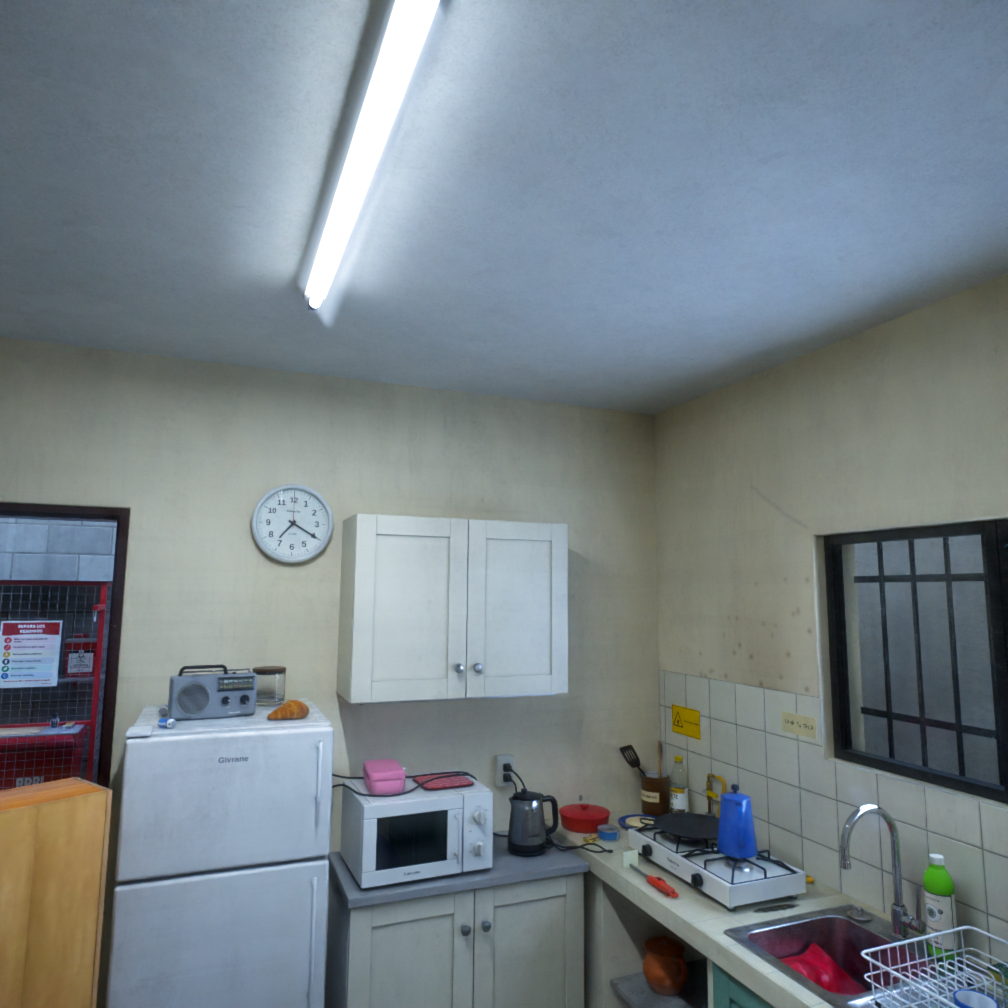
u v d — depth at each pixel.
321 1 1.050
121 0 1.051
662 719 3.244
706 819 2.667
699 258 1.842
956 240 1.739
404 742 2.817
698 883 2.231
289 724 2.124
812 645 2.462
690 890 2.296
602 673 3.180
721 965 1.936
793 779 2.506
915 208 1.597
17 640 4.372
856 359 2.357
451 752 2.883
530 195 1.557
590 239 1.748
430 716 2.868
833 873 2.327
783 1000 1.728
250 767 2.008
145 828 1.896
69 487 2.482
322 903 2.039
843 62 1.162
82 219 1.674
